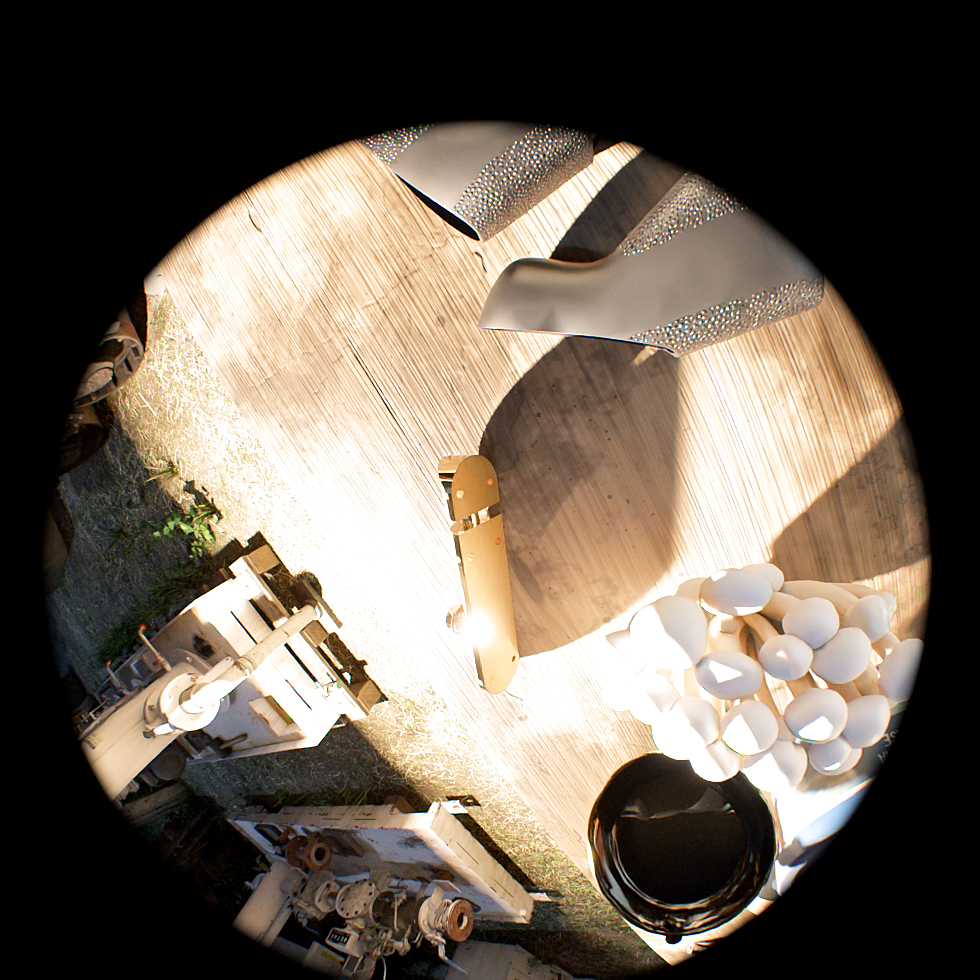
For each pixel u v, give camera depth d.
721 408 0.144
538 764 0.266
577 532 0.184
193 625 1.419
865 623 0.104
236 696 1.556
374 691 1.603
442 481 0.164
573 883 1.941
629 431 0.158
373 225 0.148
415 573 0.223
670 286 0.103
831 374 0.125
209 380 1.197
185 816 3.433
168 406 1.298
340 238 0.154
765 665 0.110
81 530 1.896
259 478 1.315
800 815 0.146
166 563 1.718
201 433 1.306
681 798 0.139
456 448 0.183
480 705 0.256
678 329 0.108
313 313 0.172
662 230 0.096
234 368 0.197
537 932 2.434
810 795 0.147
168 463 1.424
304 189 0.146
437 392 0.174
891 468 0.130
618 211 0.124
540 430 0.168
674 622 0.112
